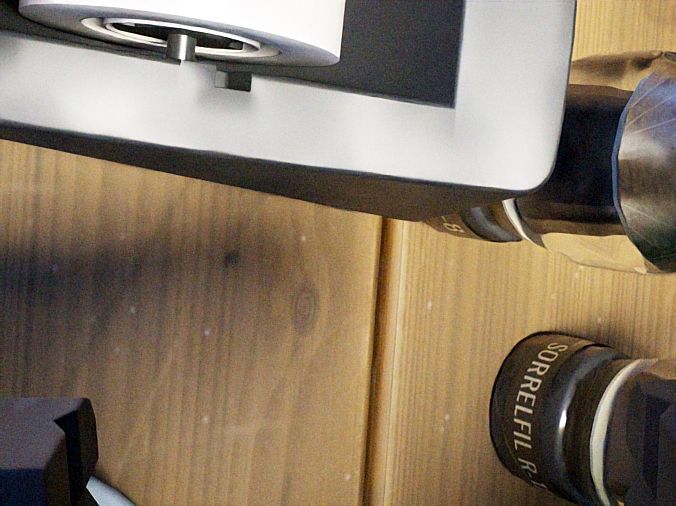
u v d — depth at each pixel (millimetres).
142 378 239
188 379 245
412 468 280
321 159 201
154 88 191
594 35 303
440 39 210
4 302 222
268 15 176
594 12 302
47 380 228
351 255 266
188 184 242
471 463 290
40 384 227
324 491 266
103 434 235
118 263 234
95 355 233
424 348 279
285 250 256
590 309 310
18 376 225
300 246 258
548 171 209
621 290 316
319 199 225
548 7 208
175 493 245
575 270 305
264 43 209
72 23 198
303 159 200
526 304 297
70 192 228
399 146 204
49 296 227
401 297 274
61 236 227
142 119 191
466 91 206
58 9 183
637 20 311
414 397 279
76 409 99
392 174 204
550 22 208
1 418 98
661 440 94
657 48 316
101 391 234
